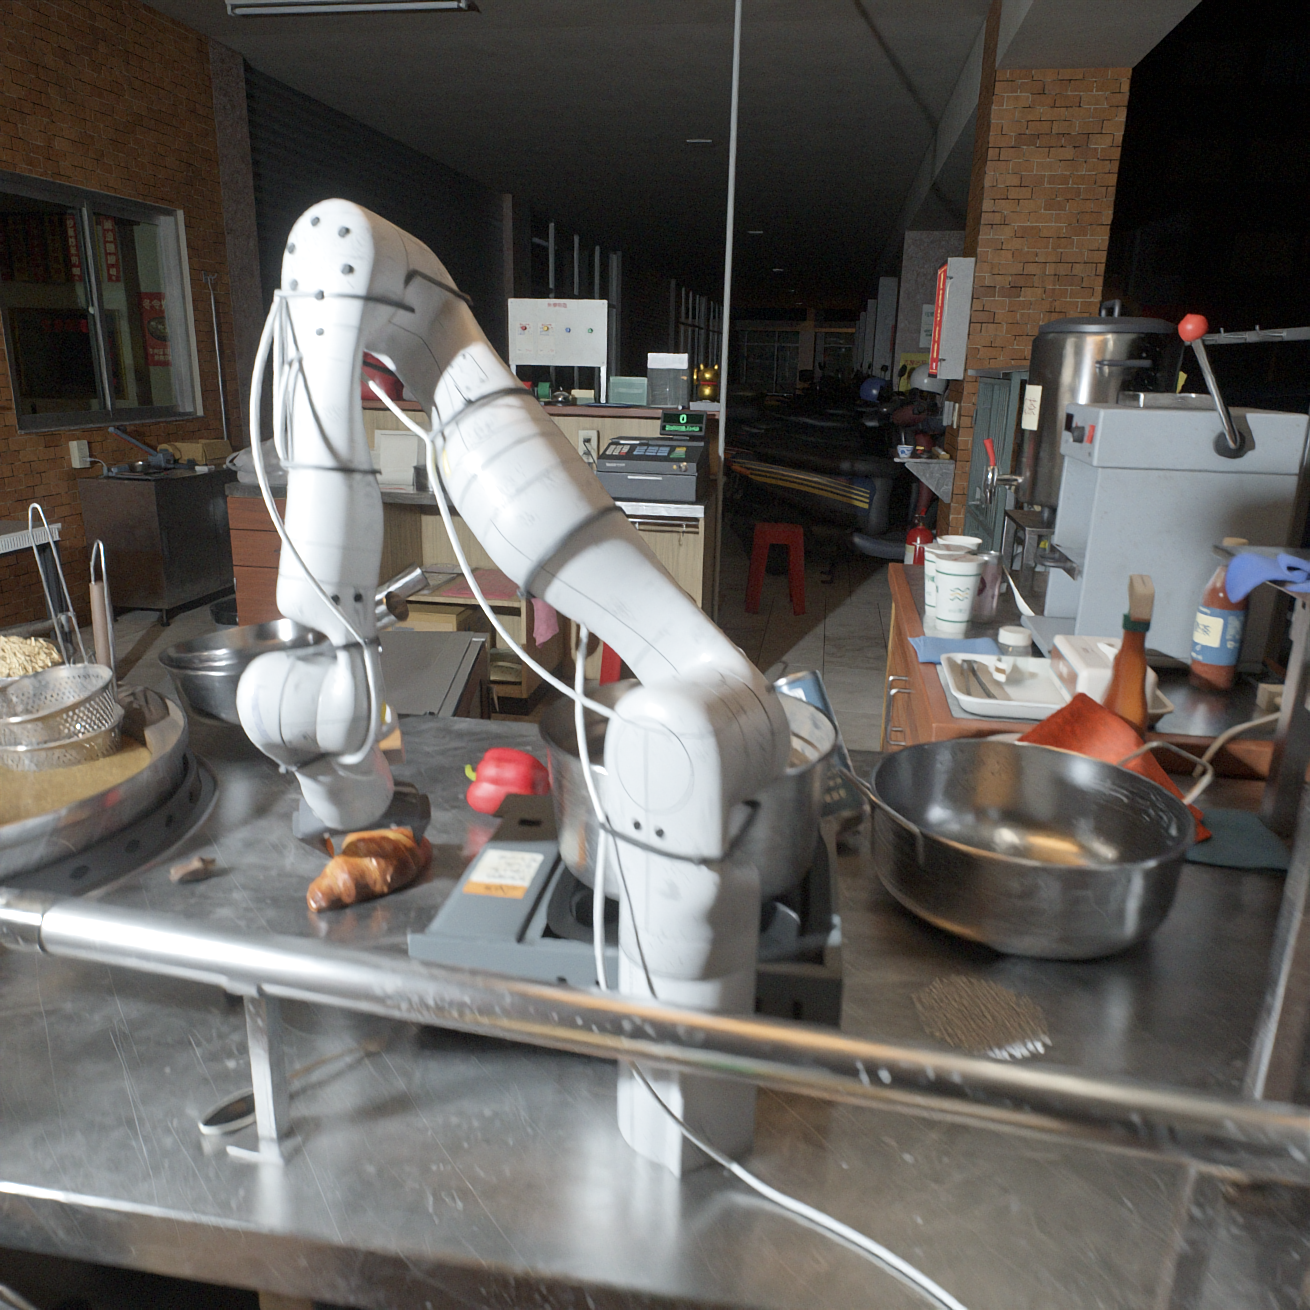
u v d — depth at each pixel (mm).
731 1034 571
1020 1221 646
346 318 701
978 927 910
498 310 11175
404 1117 722
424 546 4356
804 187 10185
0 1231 666
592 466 4144
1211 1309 589
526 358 4095
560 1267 606
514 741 1427
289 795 1238
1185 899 1044
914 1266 612
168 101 5392
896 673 2358
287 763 794
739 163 9015
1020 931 894
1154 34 4066
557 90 6671
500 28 5426
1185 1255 535
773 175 9563
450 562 4357
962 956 934
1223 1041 825
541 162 9187
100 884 1014
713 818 602
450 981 616
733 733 604
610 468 3574
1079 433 1656
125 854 1050
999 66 4551
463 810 1208
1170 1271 542
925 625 1950
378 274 702
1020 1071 537
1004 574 2443
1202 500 1582
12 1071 758
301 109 6906
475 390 709
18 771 1195
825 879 891
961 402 5019
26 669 1478
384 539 3975
